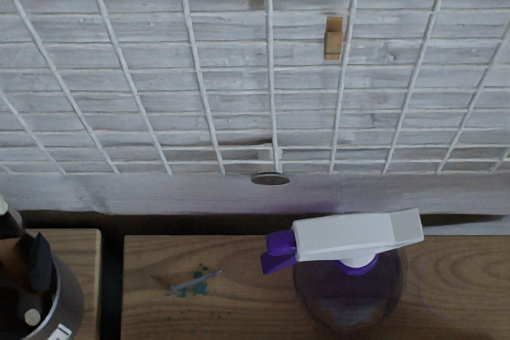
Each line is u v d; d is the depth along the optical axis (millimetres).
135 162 749
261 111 644
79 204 974
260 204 951
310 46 618
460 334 951
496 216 1001
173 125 749
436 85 674
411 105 705
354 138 772
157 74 657
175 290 959
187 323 960
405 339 951
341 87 603
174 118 737
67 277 903
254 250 973
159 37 615
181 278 969
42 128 756
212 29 596
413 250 968
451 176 860
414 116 723
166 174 783
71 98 622
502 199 929
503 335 949
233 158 819
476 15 573
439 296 959
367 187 890
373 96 694
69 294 900
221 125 751
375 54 628
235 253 973
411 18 579
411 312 956
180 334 958
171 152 812
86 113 648
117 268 1108
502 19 577
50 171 787
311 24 585
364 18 579
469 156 808
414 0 559
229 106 708
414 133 754
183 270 971
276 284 966
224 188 901
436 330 952
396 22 584
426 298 959
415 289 961
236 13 510
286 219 1012
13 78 668
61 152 818
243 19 579
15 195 941
